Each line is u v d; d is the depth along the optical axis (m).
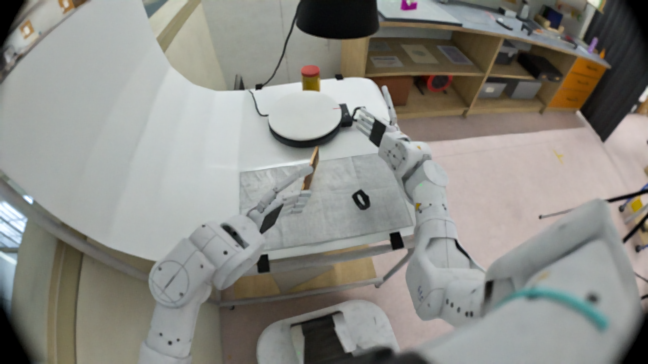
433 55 1.704
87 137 0.384
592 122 2.000
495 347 0.066
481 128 1.934
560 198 1.522
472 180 1.624
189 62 1.187
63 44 0.278
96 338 0.345
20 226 2.984
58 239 0.314
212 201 0.656
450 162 1.714
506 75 1.632
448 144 1.815
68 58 0.302
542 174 1.658
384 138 0.624
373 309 0.845
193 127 0.772
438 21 1.191
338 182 0.708
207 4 1.386
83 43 0.340
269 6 1.513
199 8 1.315
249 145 0.789
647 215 0.533
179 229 0.572
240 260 0.365
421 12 1.249
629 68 1.238
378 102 0.931
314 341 0.606
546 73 1.575
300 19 0.451
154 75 0.674
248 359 1.014
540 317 0.068
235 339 1.069
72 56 0.313
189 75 1.187
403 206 0.664
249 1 1.449
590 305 0.057
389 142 0.608
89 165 0.387
